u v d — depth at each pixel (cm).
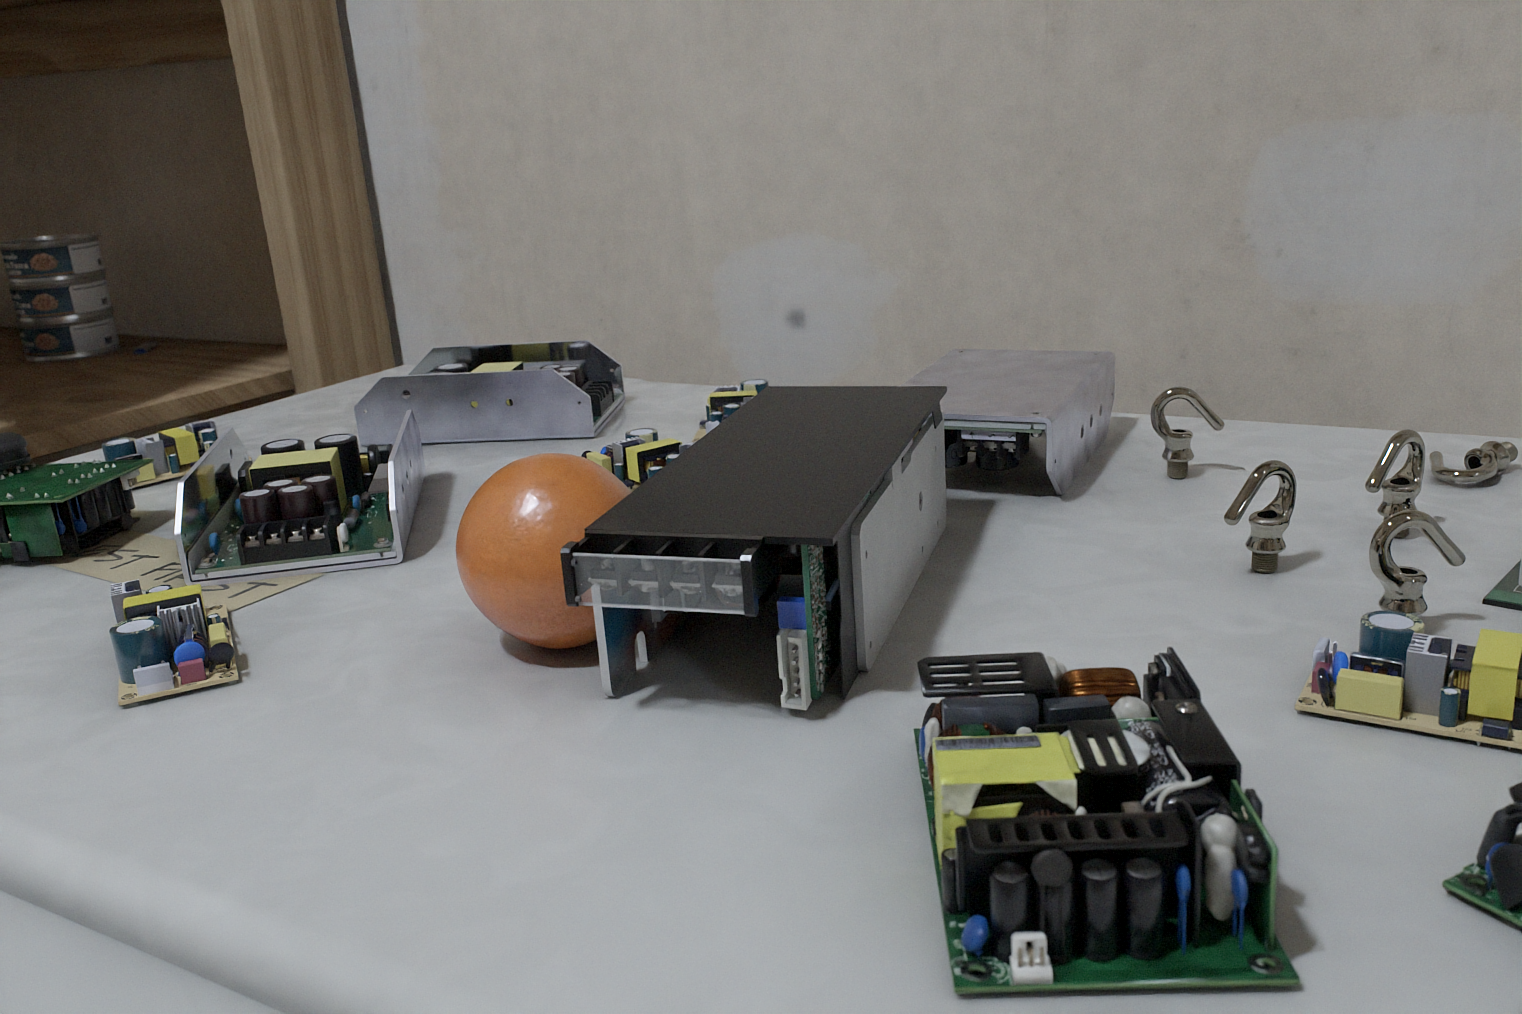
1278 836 35.9
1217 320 85.9
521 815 39.6
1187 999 30.0
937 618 51.6
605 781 41.2
